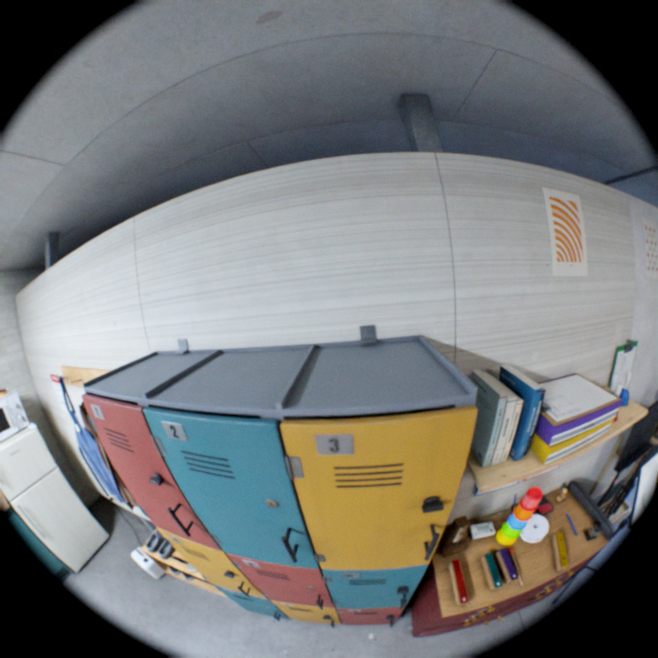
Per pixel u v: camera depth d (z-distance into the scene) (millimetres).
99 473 987
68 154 382
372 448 321
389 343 628
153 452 396
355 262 617
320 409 338
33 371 1056
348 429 319
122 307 745
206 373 528
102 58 152
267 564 448
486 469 458
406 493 333
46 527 486
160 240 673
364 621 564
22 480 500
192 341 722
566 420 374
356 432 318
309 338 669
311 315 657
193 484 397
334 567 414
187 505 424
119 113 354
